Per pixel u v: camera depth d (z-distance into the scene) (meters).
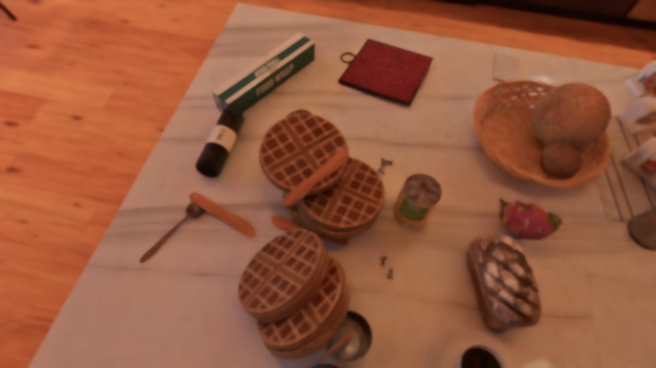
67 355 0.633
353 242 0.760
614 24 2.599
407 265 0.738
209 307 0.683
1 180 1.784
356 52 1.066
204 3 2.569
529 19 2.605
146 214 0.776
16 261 1.581
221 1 2.588
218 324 0.668
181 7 2.537
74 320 0.663
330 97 0.970
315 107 0.950
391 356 0.650
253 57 1.040
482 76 1.032
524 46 2.448
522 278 0.628
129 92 2.111
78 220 1.689
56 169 1.827
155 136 1.954
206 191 0.810
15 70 2.169
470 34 2.494
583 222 0.803
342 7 2.601
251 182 0.826
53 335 0.649
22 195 1.746
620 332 0.685
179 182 0.820
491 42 2.458
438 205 0.812
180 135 0.888
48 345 0.640
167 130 0.894
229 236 0.757
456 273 0.733
